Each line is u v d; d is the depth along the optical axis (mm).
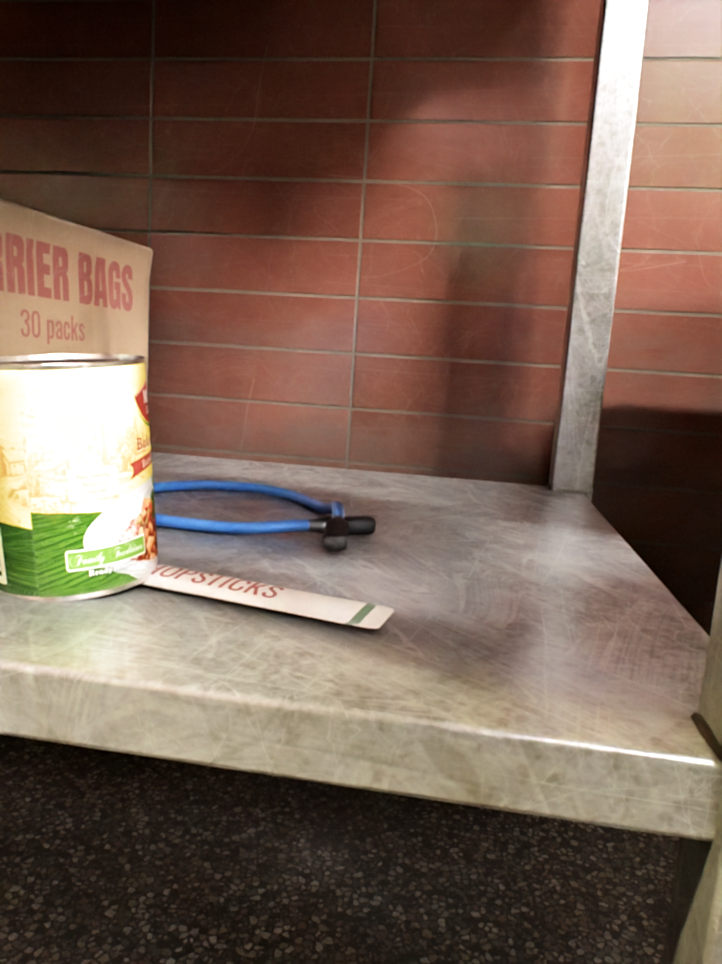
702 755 220
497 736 228
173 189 808
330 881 414
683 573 781
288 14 762
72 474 307
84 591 319
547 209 749
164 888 400
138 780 499
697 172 722
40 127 822
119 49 795
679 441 762
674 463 766
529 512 590
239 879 411
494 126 746
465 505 603
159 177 809
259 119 782
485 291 771
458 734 230
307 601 320
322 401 817
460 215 764
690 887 238
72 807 465
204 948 362
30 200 837
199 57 783
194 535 447
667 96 716
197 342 830
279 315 810
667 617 347
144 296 655
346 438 819
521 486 723
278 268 803
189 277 820
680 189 726
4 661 255
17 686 253
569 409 694
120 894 394
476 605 347
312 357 811
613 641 311
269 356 819
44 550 311
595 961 369
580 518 578
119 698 247
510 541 484
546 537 503
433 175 762
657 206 732
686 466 764
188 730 245
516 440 789
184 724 245
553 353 769
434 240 772
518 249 759
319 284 798
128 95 801
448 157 757
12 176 836
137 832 445
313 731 238
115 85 802
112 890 396
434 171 761
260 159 788
